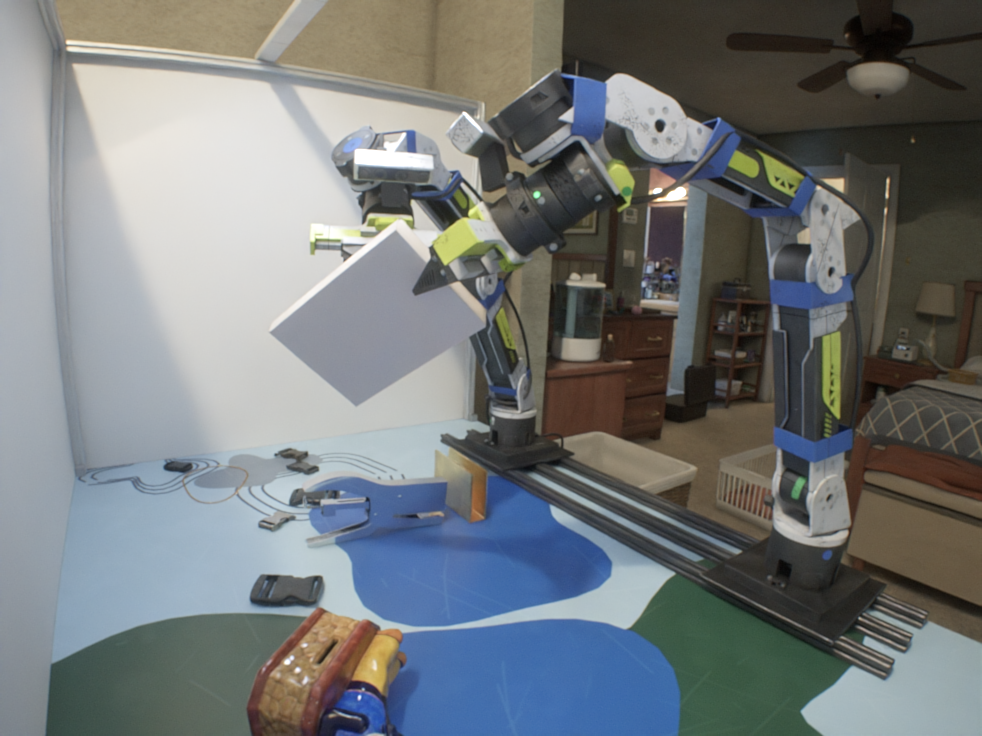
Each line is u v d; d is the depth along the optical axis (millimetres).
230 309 1062
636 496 964
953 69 2475
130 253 934
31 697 371
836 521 606
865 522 1891
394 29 1849
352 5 1744
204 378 1059
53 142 801
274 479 988
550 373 1840
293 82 1032
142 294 961
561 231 471
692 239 4561
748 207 541
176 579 649
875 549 1859
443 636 589
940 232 3511
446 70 1889
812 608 573
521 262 498
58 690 433
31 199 644
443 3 1866
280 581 650
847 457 3432
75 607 560
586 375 1962
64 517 729
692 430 3964
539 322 1731
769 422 4249
